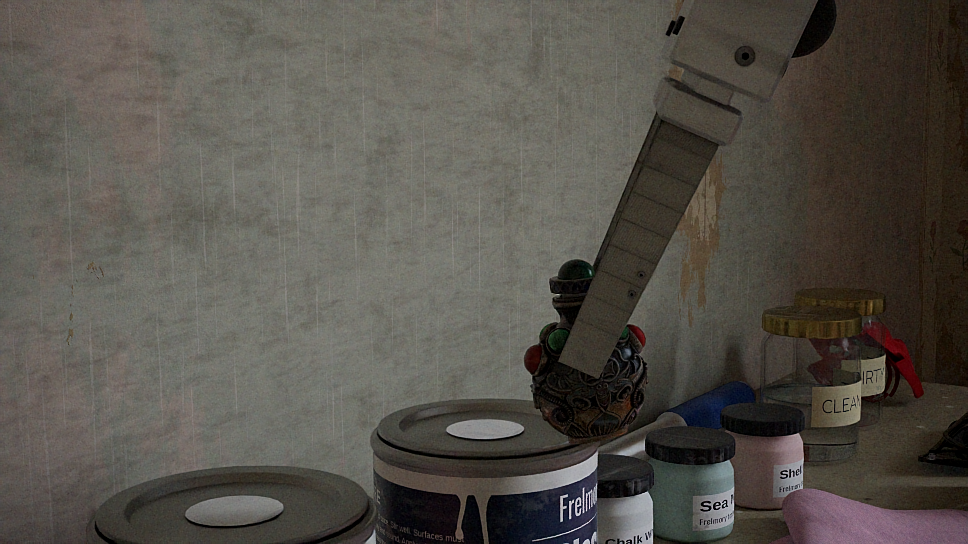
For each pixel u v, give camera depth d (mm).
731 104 1191
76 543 607
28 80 568
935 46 1727
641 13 1035
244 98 677
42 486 589
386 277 786
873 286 1576
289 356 720
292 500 485
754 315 1271
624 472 726
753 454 843
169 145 637
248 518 462
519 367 919
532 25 903
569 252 966
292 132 709
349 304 759
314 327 735
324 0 724
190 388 660
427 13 802
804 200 1363
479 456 544
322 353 742
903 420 1084
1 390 567
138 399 632
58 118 582
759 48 379
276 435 715
